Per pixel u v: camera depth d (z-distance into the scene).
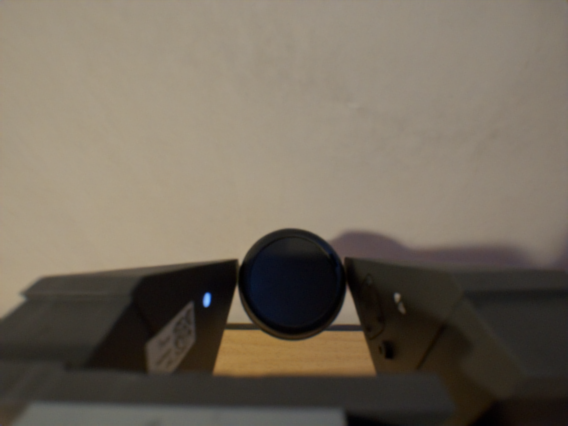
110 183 0.181
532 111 0.139
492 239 0.217
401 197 0.185
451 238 0.217
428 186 0.178
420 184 0.177
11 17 0.113
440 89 0.132
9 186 0.184
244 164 0.168
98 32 0.117
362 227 0.209
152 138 0.155
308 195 0.186
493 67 0.124
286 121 0.146
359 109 0.141
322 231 0.214
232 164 0.168
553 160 0.161
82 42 0.120
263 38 0.118
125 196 0.189
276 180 0.176
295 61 0.124
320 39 0.118
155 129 0.151
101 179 0.178
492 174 0.170
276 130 0.150
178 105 0.141
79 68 0.128
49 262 0.255
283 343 0.305
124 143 0.158
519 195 0.182
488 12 0.109
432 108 0.139
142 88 0.134
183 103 0.140
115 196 0.190
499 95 0.133
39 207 0.199
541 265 0.244
